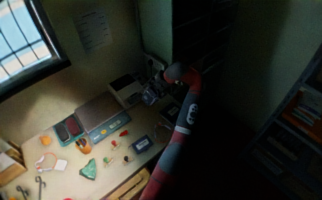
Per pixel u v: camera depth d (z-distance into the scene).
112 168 0.979
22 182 0.900
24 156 1.016
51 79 1.009
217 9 1.161
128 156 1.028
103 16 1.005
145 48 1.341
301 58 1.187
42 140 1.031
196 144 1.936
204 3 1.127
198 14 1.100
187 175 1.710
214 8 1.170
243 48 1.555
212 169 1.743
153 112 1.246
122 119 1.169
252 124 1.988
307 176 1.205
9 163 0.856
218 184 1.640
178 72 0.797
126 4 1.064
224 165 1.766
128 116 1.186
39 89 0.986
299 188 1.348
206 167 1.759
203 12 1.123
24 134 1.071
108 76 1.316
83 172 0.922
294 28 1.117
